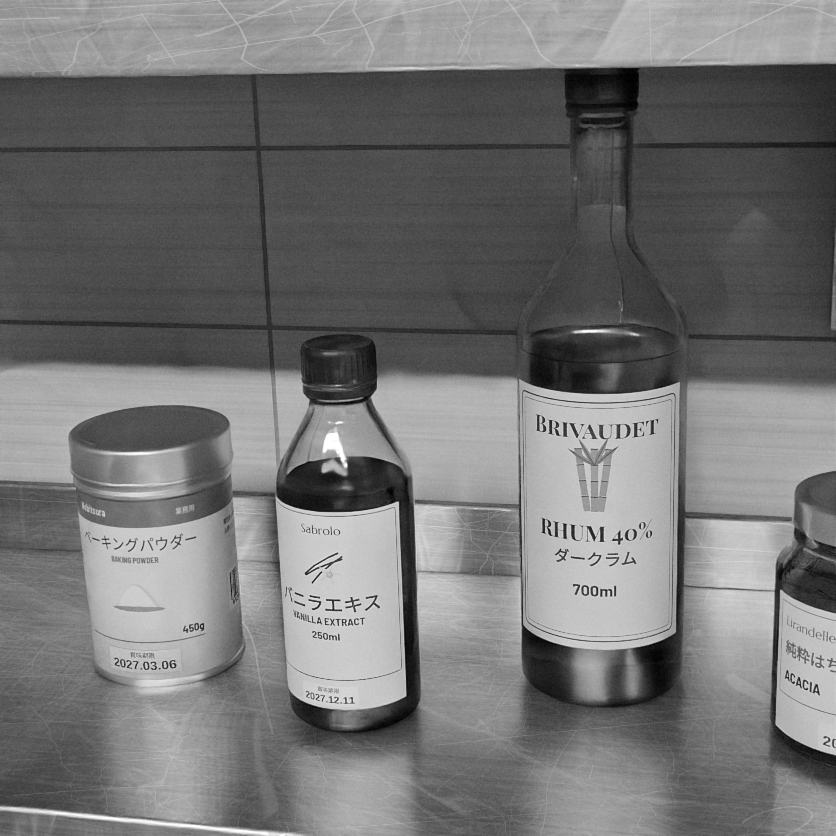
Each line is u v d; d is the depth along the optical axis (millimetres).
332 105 817
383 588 678
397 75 804
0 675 767
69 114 852
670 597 705
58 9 540
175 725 711
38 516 925
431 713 713
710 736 684
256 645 791
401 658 693
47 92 851
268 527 892
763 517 829
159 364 884
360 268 840
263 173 836
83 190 863
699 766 659
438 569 875
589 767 662
